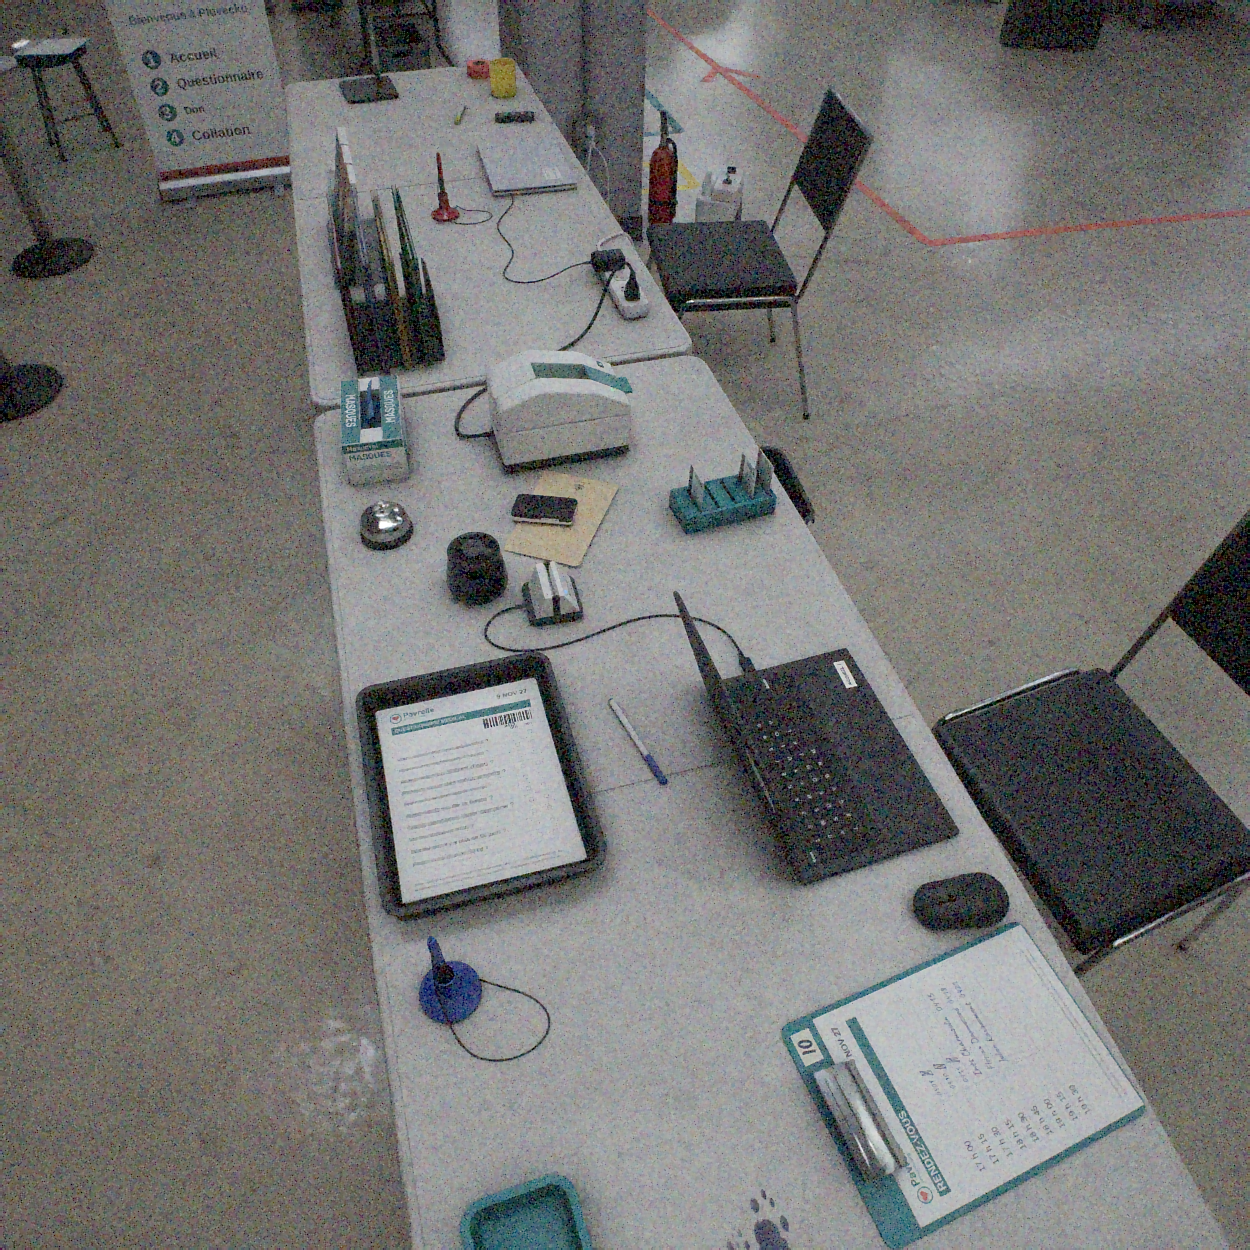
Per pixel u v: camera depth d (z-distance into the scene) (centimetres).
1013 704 160.4
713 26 565.6
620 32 308.8
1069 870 139.4
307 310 191.3
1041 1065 93.9
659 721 123.1
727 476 151.2
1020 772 151.1
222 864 187.4
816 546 145.9
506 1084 92.8
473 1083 92.8
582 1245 80.9
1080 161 436.2
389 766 116.0
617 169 344.8
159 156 380.1
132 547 248.5
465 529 147.1
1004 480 272.4
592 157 338.8
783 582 140.4
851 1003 98.3
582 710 124.1
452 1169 87.4
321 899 182.9
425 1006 96.9
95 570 242.6
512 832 110.2
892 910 105.8
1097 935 135.7
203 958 174.3
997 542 254.5
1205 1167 151.3
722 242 271.9
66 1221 143.7
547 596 130.7
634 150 341.1
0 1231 142.2
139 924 178.4
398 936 103.0
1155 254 372.9
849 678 126.8
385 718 120.8
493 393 149.6
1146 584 244.6
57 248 354.1
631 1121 90.6
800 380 279.2
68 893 182.2
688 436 163.8
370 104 270.5
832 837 110.5
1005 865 109.8
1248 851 142.0
